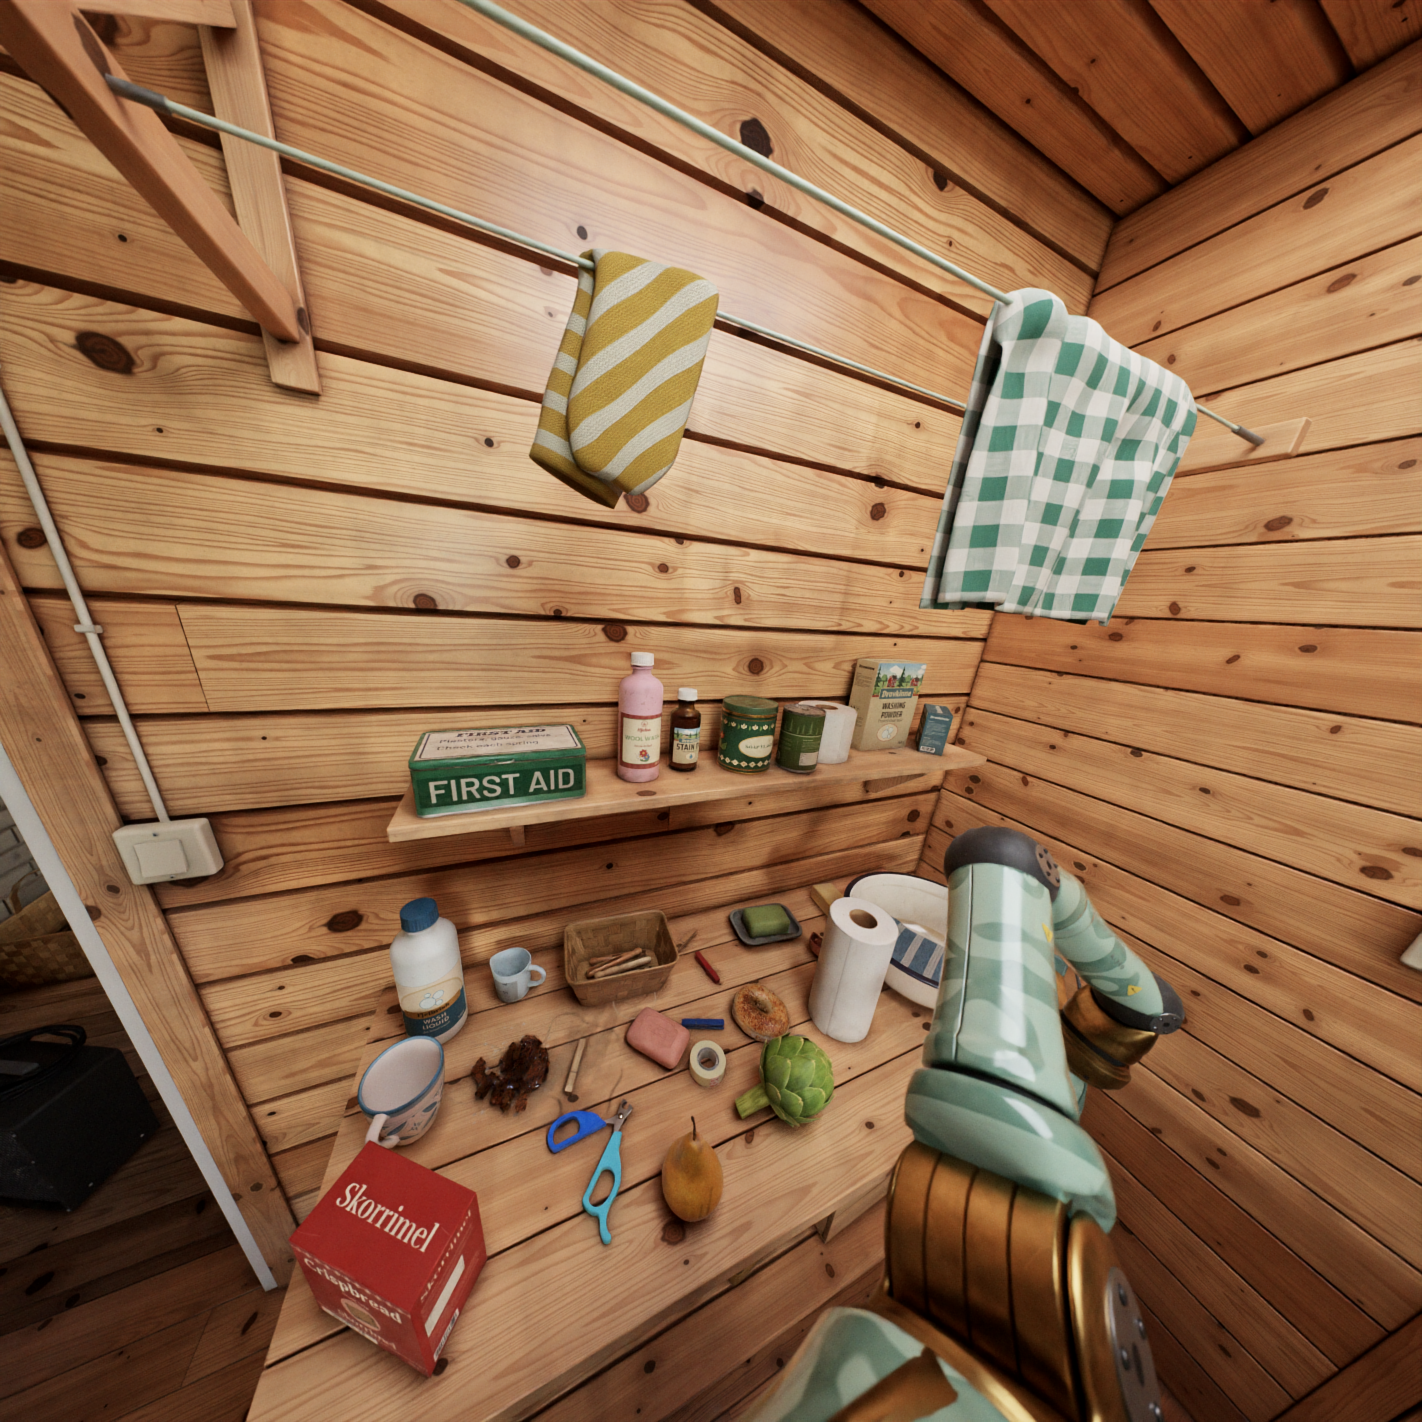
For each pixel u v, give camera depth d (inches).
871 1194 31.60
